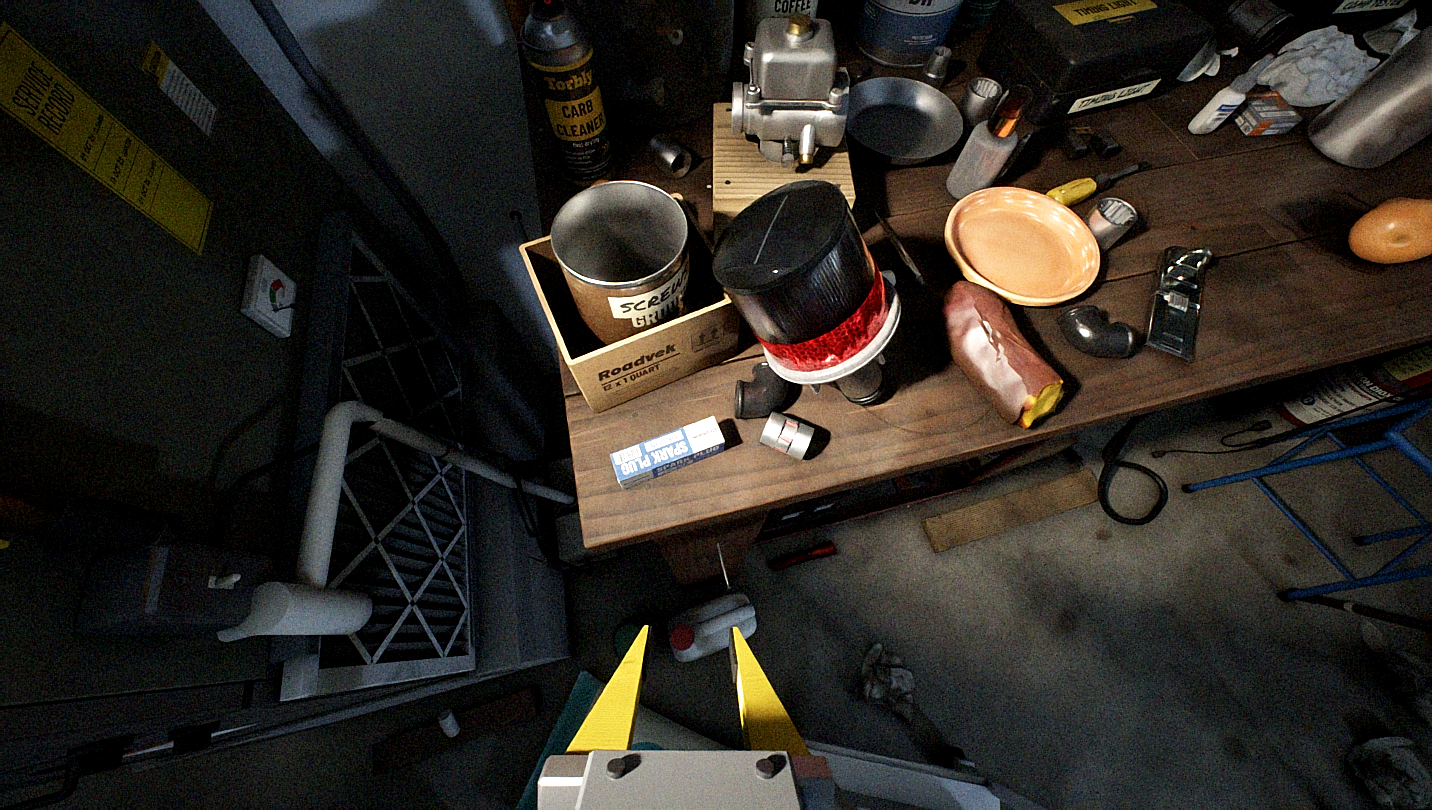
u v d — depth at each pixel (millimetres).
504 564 920
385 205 900
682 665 1207
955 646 1240
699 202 578
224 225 538
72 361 368
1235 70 717
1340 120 616
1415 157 644
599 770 148
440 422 913
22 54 379
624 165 602
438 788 1092
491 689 1175
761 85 425
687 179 594
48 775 556
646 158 608
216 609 384
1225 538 1373
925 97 631
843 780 938
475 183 906
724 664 1210
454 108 783
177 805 1069
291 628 426
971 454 470
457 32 696
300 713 708
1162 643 1255
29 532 295
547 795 163
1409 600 1315
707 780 146
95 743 385
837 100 429
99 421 377
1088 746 1156
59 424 351
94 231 403
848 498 1395
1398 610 1303
